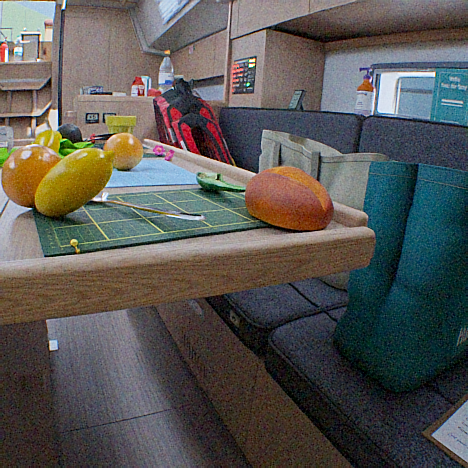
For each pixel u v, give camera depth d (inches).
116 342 49.96
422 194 16.65
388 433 16.21
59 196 12.17
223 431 35.98
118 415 36.76
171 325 50.50
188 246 9.58
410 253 17.51
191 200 17.08
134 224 12.99
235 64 74.83
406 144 36.56
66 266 7.96
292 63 67.71
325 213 13.00
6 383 16.19
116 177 22.04
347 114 45.17
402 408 17.48
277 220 13.48
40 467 19.46
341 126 45.70
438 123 33.12
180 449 33.17
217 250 9.67
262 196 13.81
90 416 36.00
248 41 69.07
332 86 70.11
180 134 59.42
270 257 10.47
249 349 28.33
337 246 11.62
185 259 9.25
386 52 56.19
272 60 65.64
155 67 142.22
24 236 11.26
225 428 35.41
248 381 29.84
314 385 20.91
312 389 20.75
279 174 14.01
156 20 112.13
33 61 125.31
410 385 18.46
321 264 11.55
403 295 17.94
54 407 36.35
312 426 21.76
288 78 68.48
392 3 39.56
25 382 21.57
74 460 30.01
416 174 17.82
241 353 30.63
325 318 27.54
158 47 134.08
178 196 17.72
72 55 125.92
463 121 35.16
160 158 32.99
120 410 37.53
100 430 34.30
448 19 40.26
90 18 123.57
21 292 7.56
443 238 15.69
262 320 27.45
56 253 9.90
